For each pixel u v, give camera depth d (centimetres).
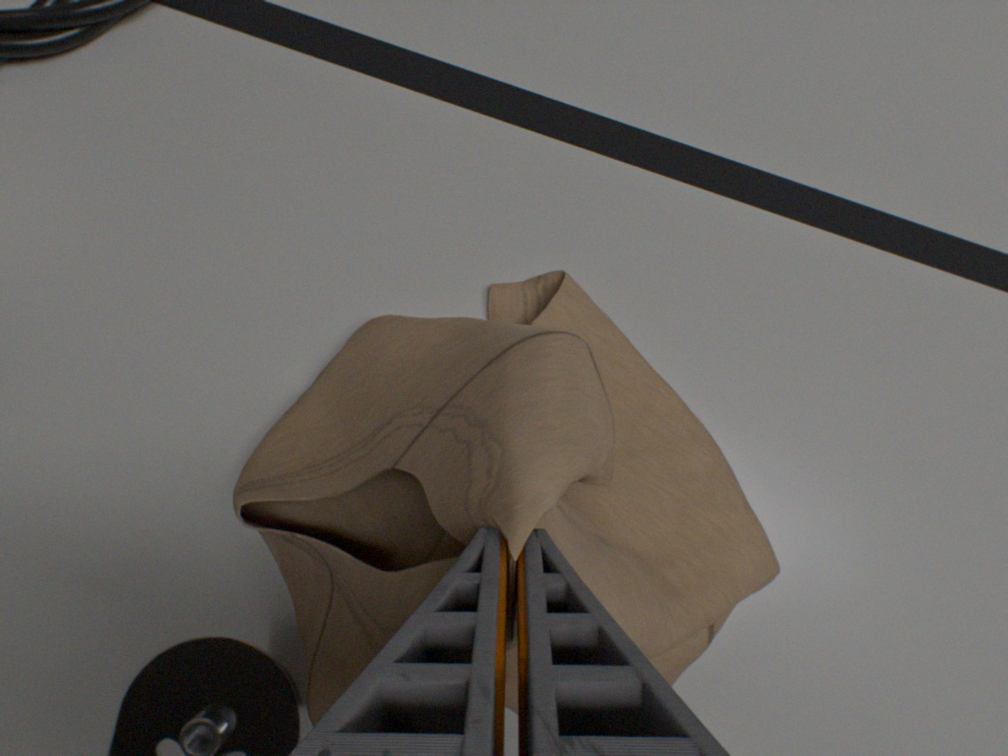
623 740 6.7
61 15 25.5
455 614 9.2
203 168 26.8
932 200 28.1
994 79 28.8
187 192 26.7
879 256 27.7
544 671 7.9
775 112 28.2
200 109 27.0
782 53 28.4
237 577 25.3
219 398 25.9
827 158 28.1
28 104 26.7
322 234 26.8
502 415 16.0
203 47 27.3
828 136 28.2
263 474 22.4
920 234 27.9
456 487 14.3
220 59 27.3
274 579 25.4
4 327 25.8
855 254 27.7
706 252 27.4
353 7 27.8
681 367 26.9
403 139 27.3
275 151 27.0
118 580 25.1
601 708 7.8
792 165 28.0
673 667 24.0
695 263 27.4
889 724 25.9
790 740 25.7
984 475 27.0
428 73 27.6
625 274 27.2
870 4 28.8
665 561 23.6
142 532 25.3
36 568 25.0
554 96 27.8
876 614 26.3
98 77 27.0
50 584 25.0
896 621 26.3
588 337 25.3
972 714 26.1
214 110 27.1
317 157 27.1
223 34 27.4
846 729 25.8
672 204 27.6
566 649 9.1
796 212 27.7
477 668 8.0
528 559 11.0
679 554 23.8
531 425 15.3
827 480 26.7
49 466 25.4
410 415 20.3
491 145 27.4
